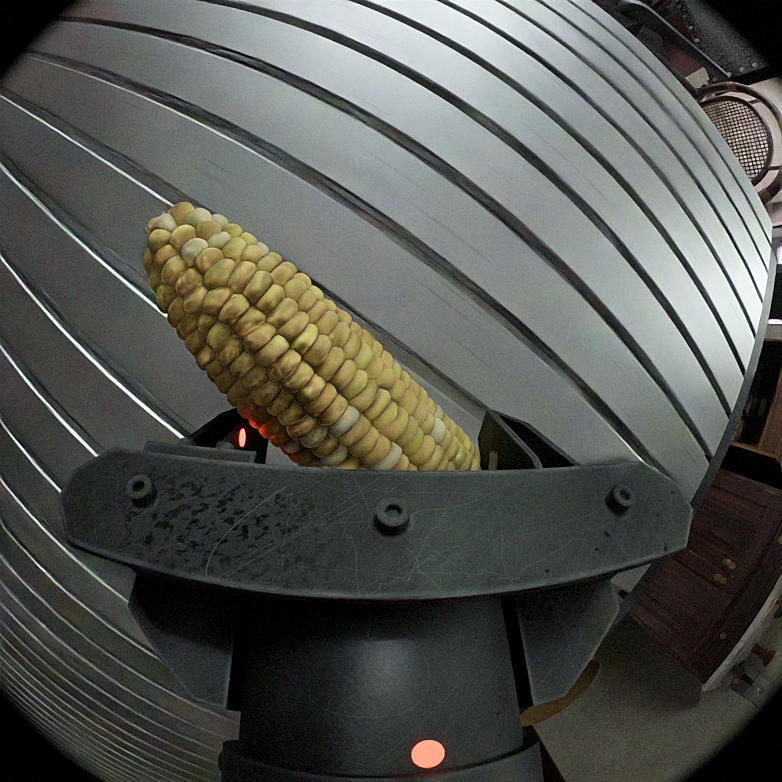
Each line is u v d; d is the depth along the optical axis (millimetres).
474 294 215
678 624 749
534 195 202
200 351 81
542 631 59
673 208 220
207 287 76
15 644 170
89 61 132
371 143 184
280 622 51
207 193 174
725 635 540
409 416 102
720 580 701
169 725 209
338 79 175
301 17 162
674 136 215
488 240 201
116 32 131
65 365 170
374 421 96
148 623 52
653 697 793
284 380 84
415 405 103
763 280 254
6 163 139
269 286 80
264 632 51
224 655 51
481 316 205
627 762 608
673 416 239
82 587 184
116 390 178
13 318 156
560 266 215
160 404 195
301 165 183
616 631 1237
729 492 859
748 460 901
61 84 130
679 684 736
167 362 182
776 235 1247
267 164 177
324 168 183
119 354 176
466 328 205
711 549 810
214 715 214
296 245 186
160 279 76
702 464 255
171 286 75
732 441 942
